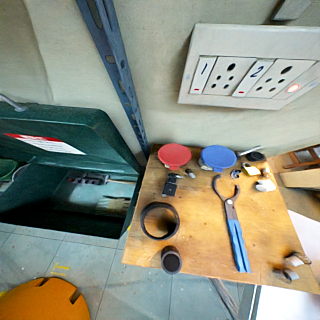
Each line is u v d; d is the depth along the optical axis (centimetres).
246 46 9.4
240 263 20.1
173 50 12.2
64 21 10.9
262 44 9.2
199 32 8.9
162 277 75.5
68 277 75.2
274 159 127.6
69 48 13.2
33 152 49.1
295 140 27.0
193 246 22.1
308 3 8.1
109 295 71.0
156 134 32.1
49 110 15.5
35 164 56.2
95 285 73.3
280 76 11.4
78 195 68.1
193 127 26.5
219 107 19.5
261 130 24.6
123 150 26.2
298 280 19.6
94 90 18.9
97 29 10.5
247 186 28.8
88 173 76.1
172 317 66.4
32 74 17.2
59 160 54.7
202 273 20.0
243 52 9.8
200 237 22.9
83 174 74.6
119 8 9.7
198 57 10.6
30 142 35.5
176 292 71.9
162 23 10.3
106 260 80.0
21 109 15.2
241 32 8.6
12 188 49.0
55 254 81.7
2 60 15.6
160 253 21.5
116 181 71.0
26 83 19.1
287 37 8.6
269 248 22.0
